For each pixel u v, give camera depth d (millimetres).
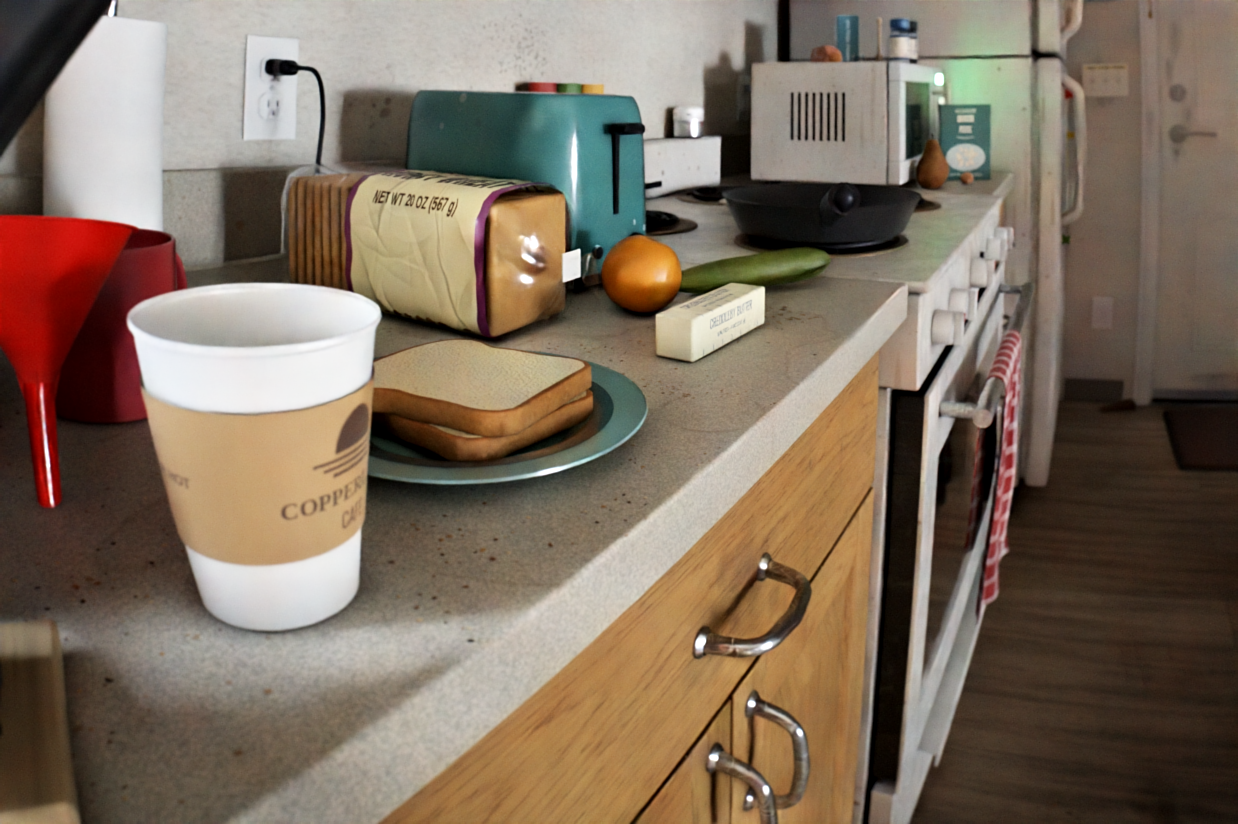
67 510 251
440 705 199
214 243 722
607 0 1468
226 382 209
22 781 108
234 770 146
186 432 206
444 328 599
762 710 450
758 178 1702
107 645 180
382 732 177
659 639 361
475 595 253
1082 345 2603
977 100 1973
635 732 331
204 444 206
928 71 1836
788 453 538
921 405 792
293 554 215
